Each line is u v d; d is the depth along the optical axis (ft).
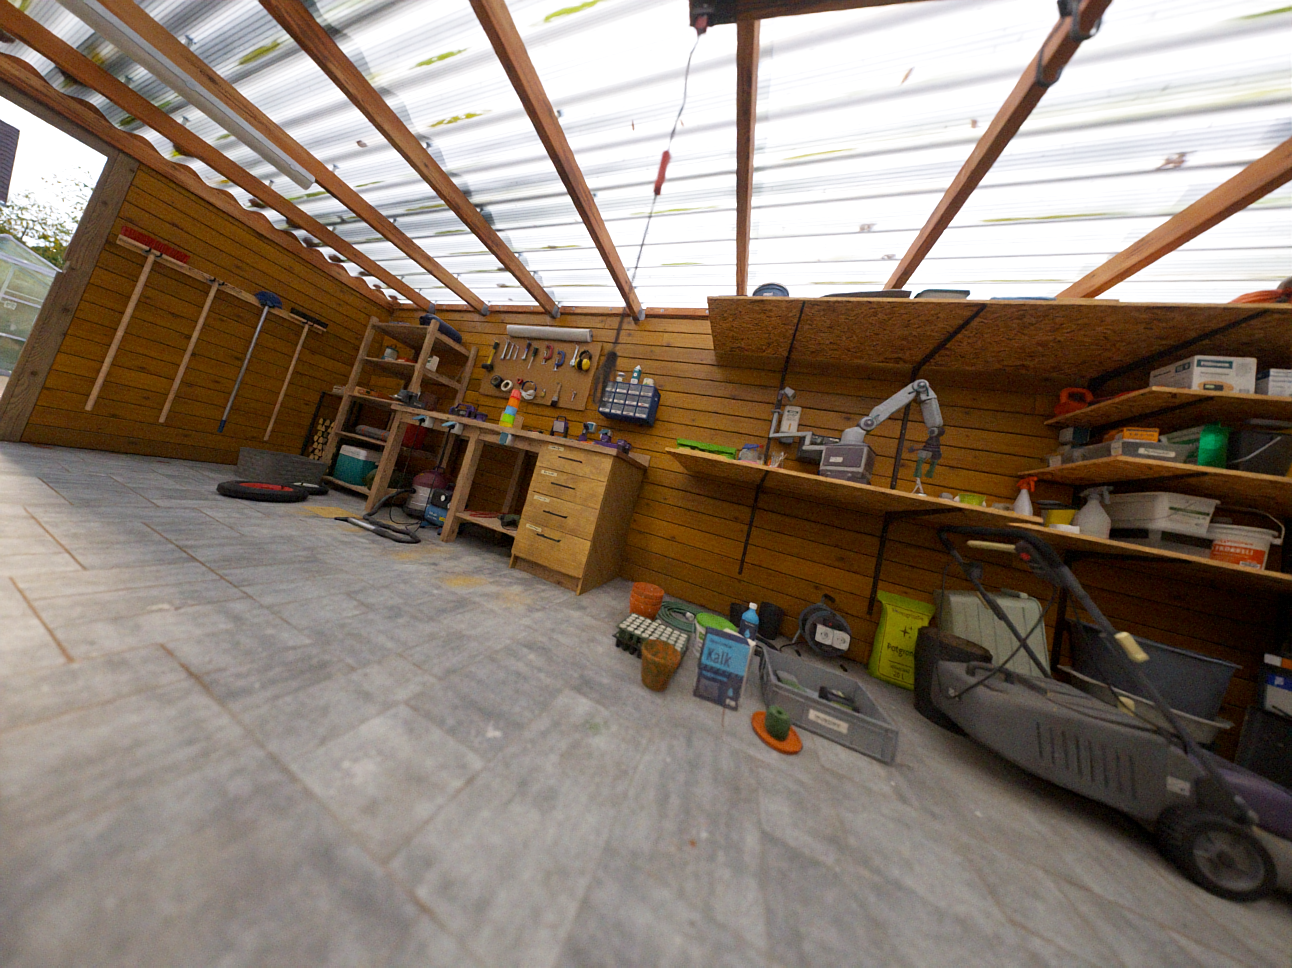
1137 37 2.697
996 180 3.882
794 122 3.910
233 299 8.196
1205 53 2.778
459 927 1.333
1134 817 2.878
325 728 2.037
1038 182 3.865
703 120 3.992
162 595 2.891
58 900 1.154
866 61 3.249
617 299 8.152
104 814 1.402
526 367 9.050
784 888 1.783
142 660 2.194
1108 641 2.845
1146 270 4.538
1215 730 3.585
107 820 1.386
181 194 7.219
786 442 6.253
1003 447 5.470
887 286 5.580
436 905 1.380
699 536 6.837
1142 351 4.455
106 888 1.207
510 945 1.319
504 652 3.330
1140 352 4.480
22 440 6.197
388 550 5.381
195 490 5.961
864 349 5.951
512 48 3.536
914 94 3.415
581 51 3.717
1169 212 3.798
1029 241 4.532
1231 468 3.760
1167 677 3.746
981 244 4.721
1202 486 4.063
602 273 7.482
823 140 3.934
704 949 1.453
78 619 2.399
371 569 4.496
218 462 8.530
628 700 3.058
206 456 8.322
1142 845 2.844
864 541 5.881
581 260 7.114
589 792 2.055
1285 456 3.579
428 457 9.212
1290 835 2.602
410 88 4.537
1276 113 2.998
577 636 4.059
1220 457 3.690
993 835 2.532
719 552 6.655
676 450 5.139
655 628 4.211
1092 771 2.847
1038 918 1.970
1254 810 2.666
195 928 1.168
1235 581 4.211
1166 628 4.561
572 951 1.345
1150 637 4.594
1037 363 5.193
